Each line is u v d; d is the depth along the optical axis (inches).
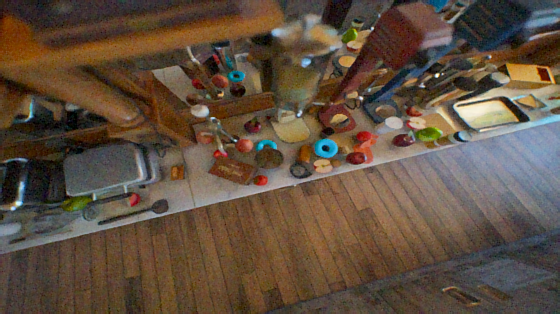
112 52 8.57
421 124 28.16
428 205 58.38
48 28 7.57
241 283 51.59
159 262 53.89
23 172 21.82
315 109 29.89
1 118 11.86
